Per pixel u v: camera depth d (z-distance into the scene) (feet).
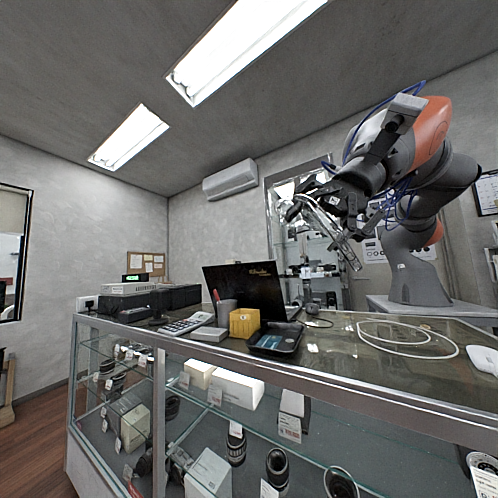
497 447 0.612
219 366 1.287
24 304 4.978
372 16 3.030
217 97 4.269
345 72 3.892
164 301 2.102
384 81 4.141
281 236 5.791
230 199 7.276
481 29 3.298
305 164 4.198
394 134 0.729
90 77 3.675
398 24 3.154
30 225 5.248
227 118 4.875
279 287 1.628
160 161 6.539
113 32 3.024
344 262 3.609
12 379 4.571
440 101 0.851
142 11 2.805
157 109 4.480
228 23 3.201
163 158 6.381
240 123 5.070
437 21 3.147
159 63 3.508
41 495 2.677
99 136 5.213
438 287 2.400
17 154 5.155
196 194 8.444
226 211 7.347
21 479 2.913
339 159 5.145
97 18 2.849
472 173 1.509
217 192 7.172
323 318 1.916
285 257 5.666
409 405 0.739
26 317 4.985
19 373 4.780
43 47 3.159
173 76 3.964
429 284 2.421
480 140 3.699
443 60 3.778
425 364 0.970
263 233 6.330
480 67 3.772
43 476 2.937
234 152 6.301
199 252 8.050
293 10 3.090
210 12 2.862
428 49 3.561
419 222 2.188
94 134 5.129
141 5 2.742
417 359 1.023
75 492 2.687
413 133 0.825
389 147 0.754
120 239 7.358
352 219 0.771
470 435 0.645
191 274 8.236
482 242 3.588
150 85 3.904
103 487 2.114
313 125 5.311
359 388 0.832
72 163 6.241
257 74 3.820
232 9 3.032
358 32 3.229
